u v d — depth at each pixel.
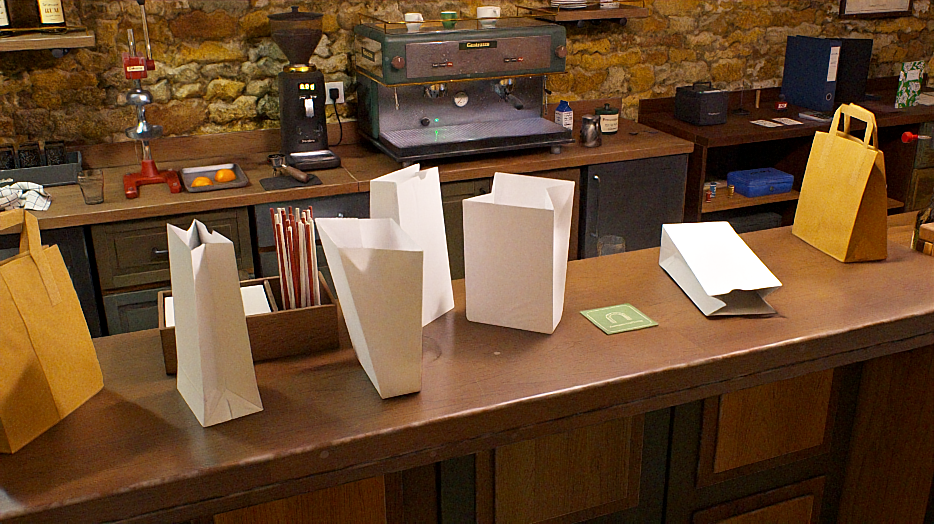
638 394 1.294
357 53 3.392
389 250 1.172
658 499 1.827
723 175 4.281
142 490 1.046
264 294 1.400
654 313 1.483
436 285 1.465
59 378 1.179
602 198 3.488
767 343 1.374
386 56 3.074
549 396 1.234
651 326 1.434
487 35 3.184
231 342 1.160
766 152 4.179
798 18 4.307
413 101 3.351
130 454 1.102
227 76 3.376
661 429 1.763
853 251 1.693
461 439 1.200
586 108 3.955
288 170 3.067
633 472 1.761
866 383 1.940
